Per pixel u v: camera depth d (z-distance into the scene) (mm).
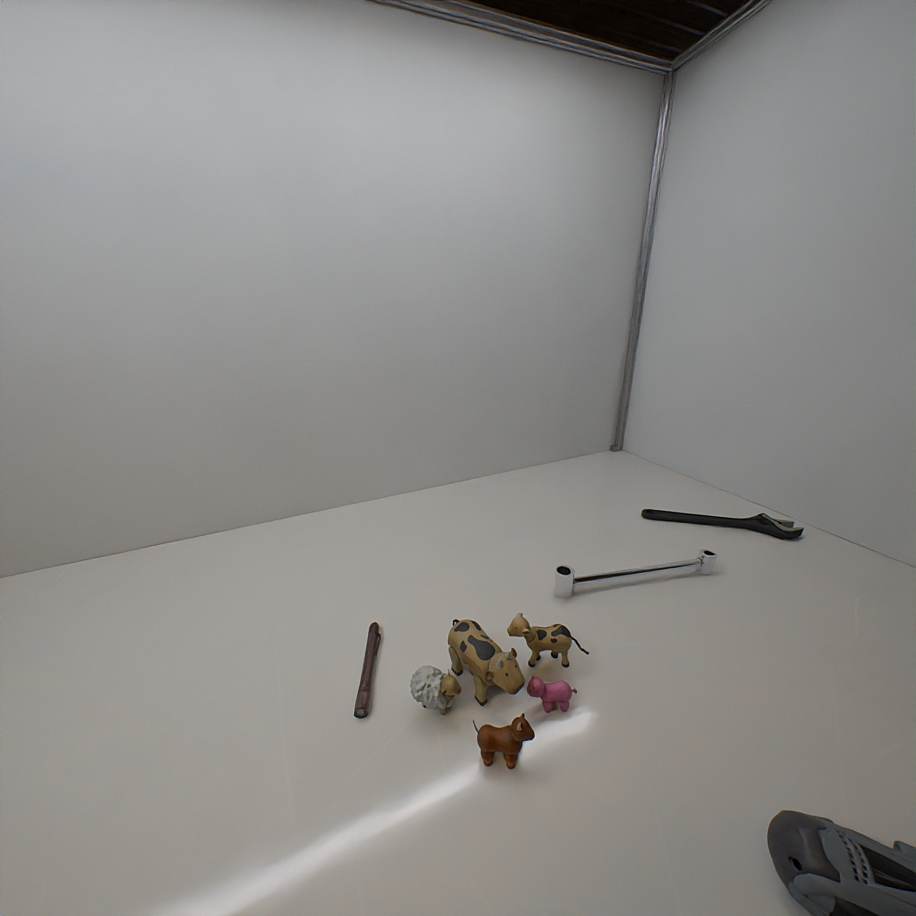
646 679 432
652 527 742
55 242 555
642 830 306
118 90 524
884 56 525
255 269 661
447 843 304
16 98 493
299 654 489
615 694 417
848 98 566
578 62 737
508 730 350
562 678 439
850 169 579
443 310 817
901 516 597
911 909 224
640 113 823
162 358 657
